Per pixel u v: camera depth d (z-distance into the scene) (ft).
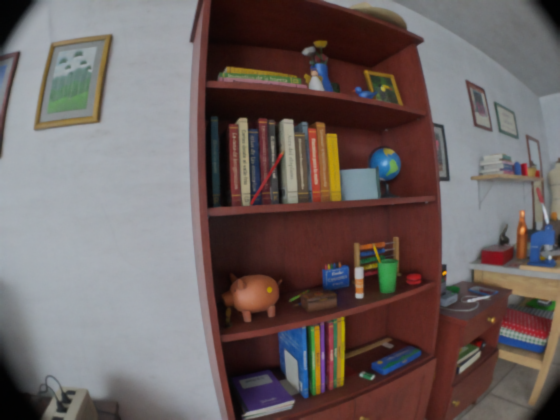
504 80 5.947
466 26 4.548
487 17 3.981
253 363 3.023
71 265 2.359
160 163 2.771
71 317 2.310
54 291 2.250
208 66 2.901
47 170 2.262
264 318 2.425
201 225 1.998
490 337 3.662
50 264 2.253
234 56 3.015
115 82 2.555
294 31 2.826
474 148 4.864
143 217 2.695
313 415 2.240
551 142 7.366
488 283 4.299
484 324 3.154
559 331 2.705
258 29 2.740
